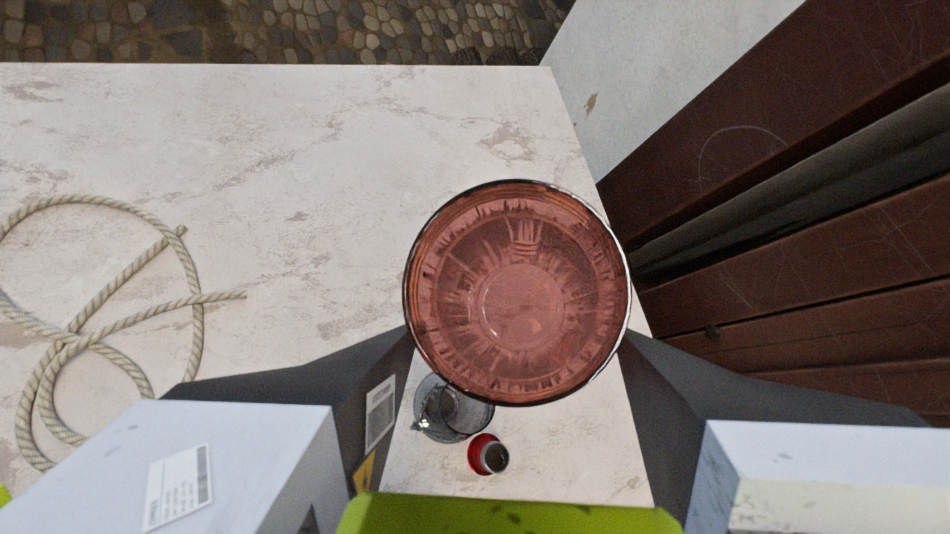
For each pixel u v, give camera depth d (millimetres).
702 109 517
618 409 482
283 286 416
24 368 336
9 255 357
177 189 416
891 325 359
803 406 73
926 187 318
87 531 53
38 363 334
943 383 327
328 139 483
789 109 428
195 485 59
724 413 72
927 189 318
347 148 487
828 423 69
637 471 465
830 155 513
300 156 466
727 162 499
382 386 100
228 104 461
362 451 88
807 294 413
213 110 453
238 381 86
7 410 325
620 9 724
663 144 580
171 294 384
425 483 397
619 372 499
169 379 363
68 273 366
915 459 59
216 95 460
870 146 527
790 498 58
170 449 65
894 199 336
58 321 353
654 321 609
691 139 538
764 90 447
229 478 60
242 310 398
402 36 1491
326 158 475
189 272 385
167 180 416
